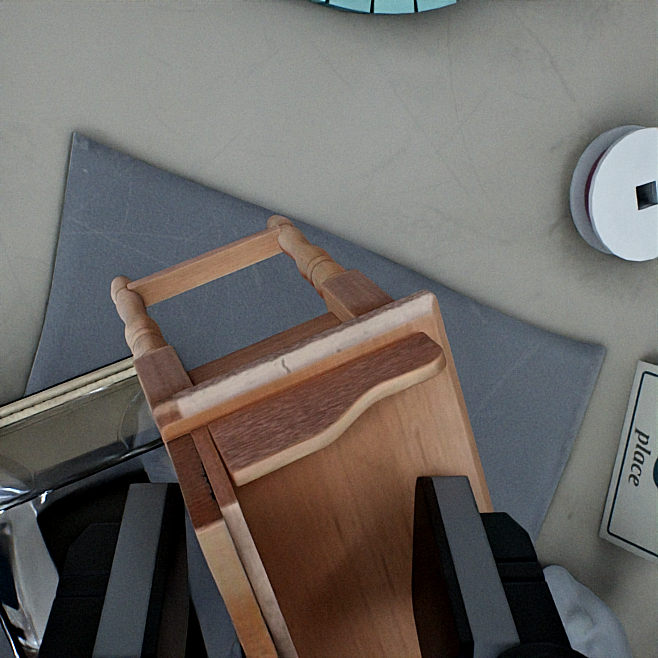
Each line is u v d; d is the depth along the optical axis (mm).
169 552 129
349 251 349
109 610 119
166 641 123
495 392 385
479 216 367
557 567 404
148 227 322
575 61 366
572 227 382
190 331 336
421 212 358
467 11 346
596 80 371
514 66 357
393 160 350
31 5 297
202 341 338
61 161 311
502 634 117
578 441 408
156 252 325
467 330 374
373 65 339
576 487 413
